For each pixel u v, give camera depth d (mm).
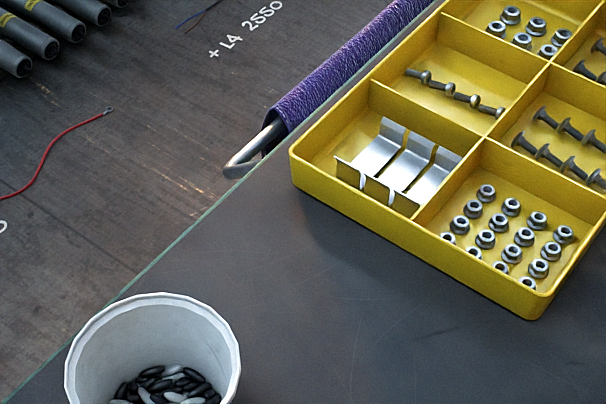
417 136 653
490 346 567
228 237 619
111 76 1990
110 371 521
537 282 596
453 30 729
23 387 545
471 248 603
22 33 1954
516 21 762
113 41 2065
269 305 584
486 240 608
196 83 1979
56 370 552
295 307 584
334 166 659
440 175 650
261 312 581
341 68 819
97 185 1789
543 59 692
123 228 1721
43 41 1933
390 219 596
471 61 734
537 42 750
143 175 1807
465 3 763
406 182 645
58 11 1997
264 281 596
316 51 2052
